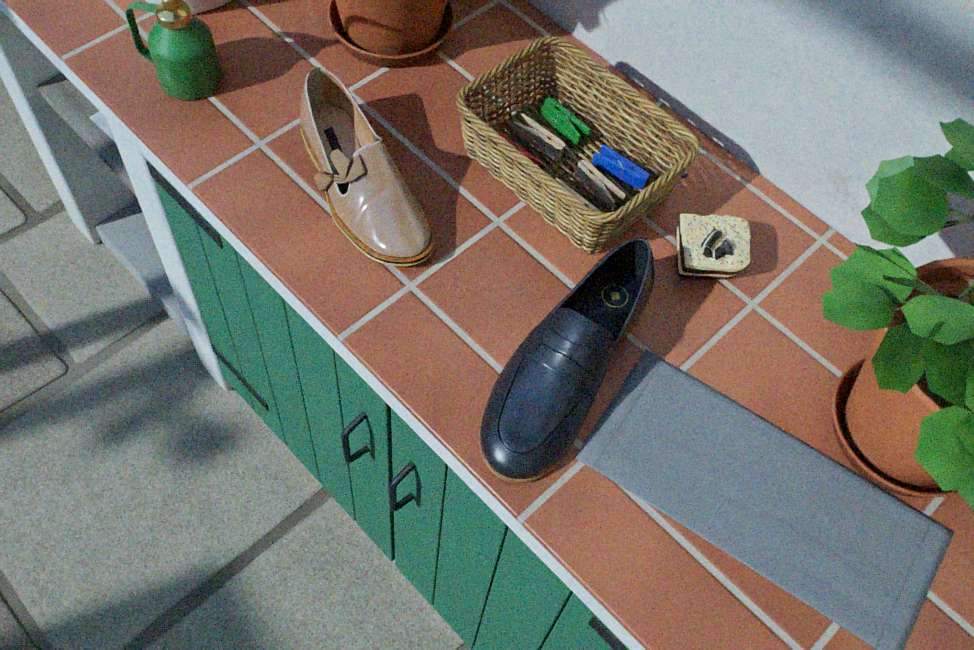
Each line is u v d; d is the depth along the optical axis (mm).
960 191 779
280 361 1397
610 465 951
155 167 1183
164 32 1101
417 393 980
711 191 1152
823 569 909
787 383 1017
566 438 932
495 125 1173
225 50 1220
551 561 932
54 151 1799
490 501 964
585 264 1082
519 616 1237
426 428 967
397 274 1056
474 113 1128
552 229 1105
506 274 1067
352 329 1015
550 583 1055
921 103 953
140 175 1350
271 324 1307
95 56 1199
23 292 1982
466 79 1223
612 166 1130
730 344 1038
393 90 1204
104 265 2031
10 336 1926
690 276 1072
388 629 1673
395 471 1274
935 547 928
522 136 1160
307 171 1125
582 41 1278
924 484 947
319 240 1073
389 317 1026
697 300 1066
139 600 1670
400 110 1187
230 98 1177
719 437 975
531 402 928
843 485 957
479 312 1038
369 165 1044
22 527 1723
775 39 1040
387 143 1156
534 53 1150
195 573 1702
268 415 1717
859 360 1004
